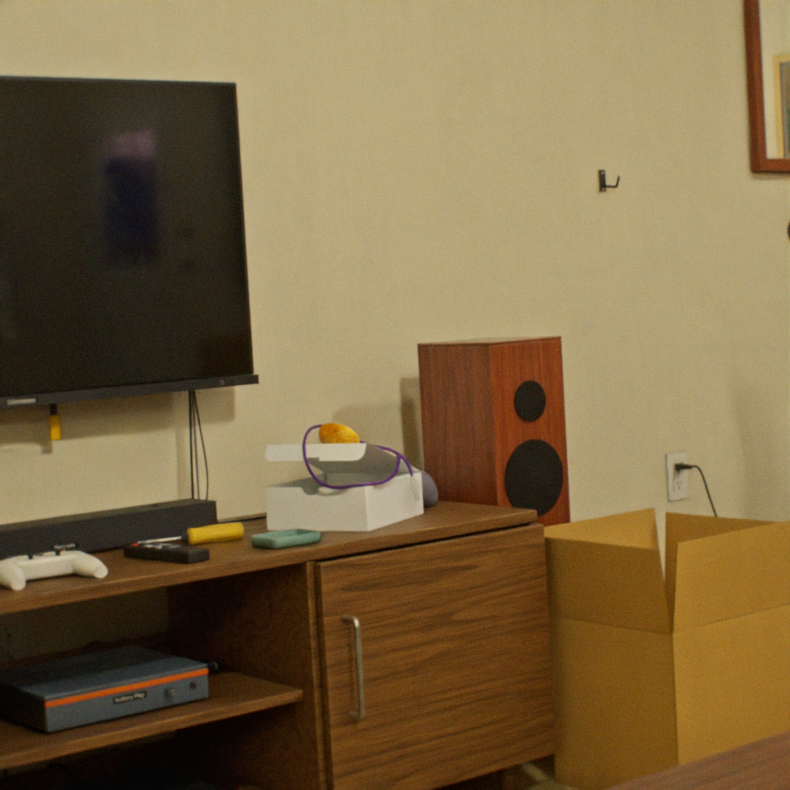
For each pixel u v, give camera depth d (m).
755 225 4.243
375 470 3.156
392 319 3.544
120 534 2.883
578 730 3.120
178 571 2.634
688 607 2.932
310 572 2.790
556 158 3.824
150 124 3.057
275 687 2.842
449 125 3.632
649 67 4.004
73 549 2.829
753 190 4.237
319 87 3.423
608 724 3.057
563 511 3.382
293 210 3.388
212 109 3.137
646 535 3.332
